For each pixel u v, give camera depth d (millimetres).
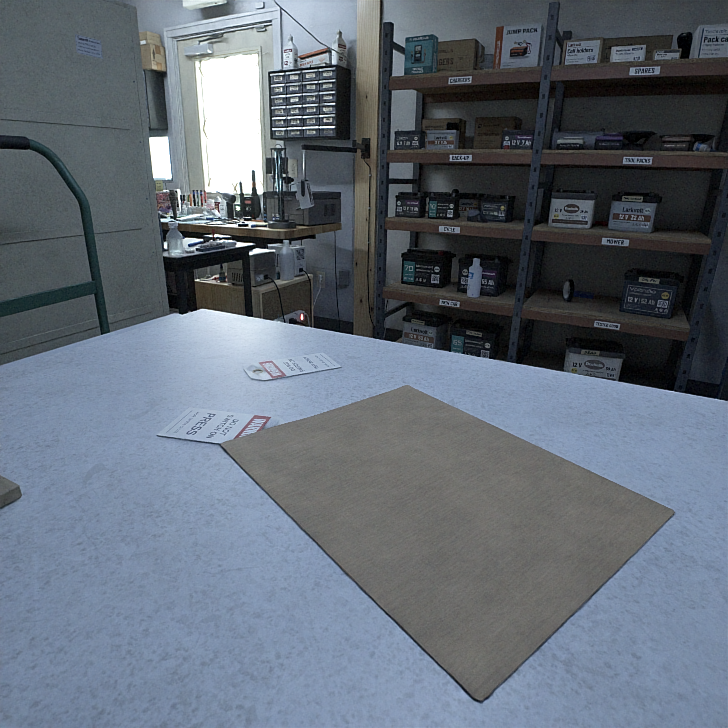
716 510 428
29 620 309
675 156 1934
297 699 267
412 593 338
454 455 509
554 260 2742
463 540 389
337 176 3214
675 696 268
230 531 396
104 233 1568
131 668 281
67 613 315
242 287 2274
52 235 1419
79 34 1374
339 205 3039
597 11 2294
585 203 2227
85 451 504
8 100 1249
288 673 281
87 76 1420
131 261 1677
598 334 2750
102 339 846
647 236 2072
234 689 271
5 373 695
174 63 3552
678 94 2226
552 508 428
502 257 2596
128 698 264
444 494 446
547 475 476
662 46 2045
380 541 387
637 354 2683
